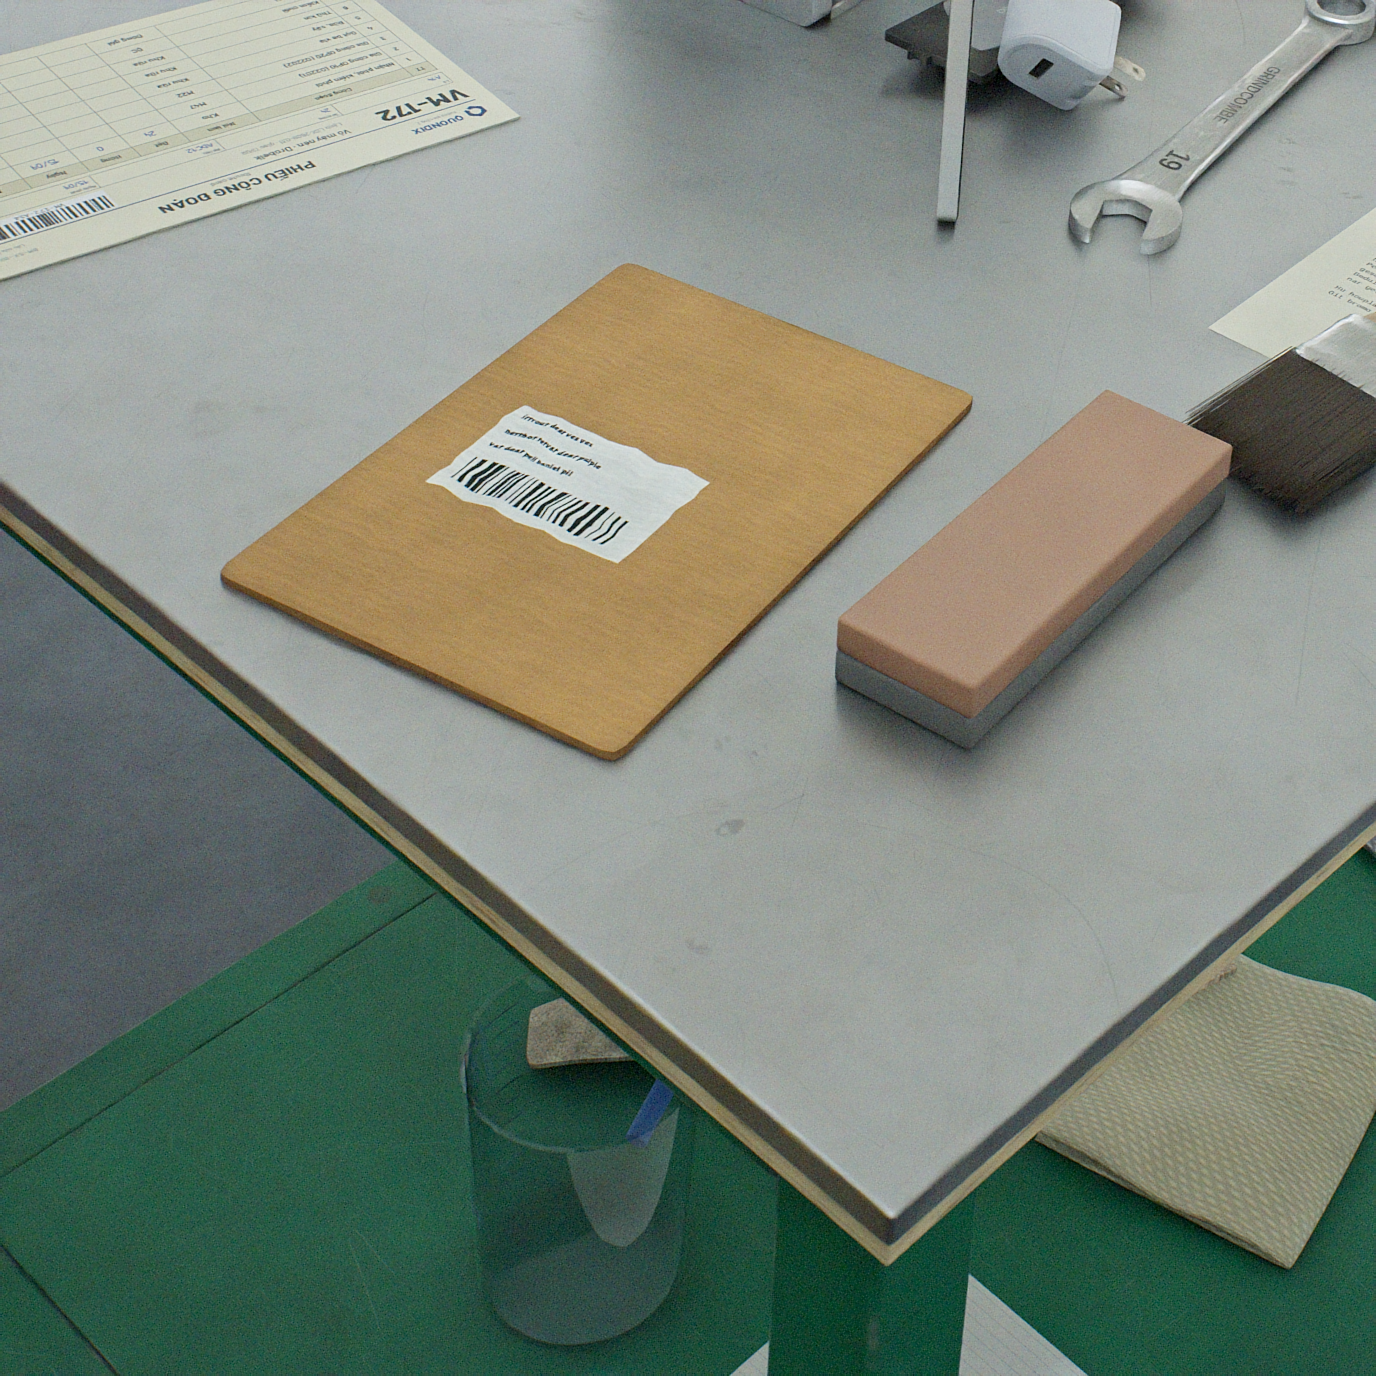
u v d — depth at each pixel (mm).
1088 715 828
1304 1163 1440
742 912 752
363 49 1131
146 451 901
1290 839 791
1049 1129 1441
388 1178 1406
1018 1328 1360
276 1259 1364
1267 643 862
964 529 858
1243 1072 1491
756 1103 700
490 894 758
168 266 991
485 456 906
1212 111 1127
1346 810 802
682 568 865
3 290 971
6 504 887
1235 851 785
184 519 874
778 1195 751
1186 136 1109
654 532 879
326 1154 1416
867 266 1024
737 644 843
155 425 913
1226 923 762
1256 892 772
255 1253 1366
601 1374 1324
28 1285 1347
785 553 875
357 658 826
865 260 1028
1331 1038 1505
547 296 992
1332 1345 1366
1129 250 1047
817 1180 692
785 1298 768
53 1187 1391
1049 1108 724
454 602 844
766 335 976
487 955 1530
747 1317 1354
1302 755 820
